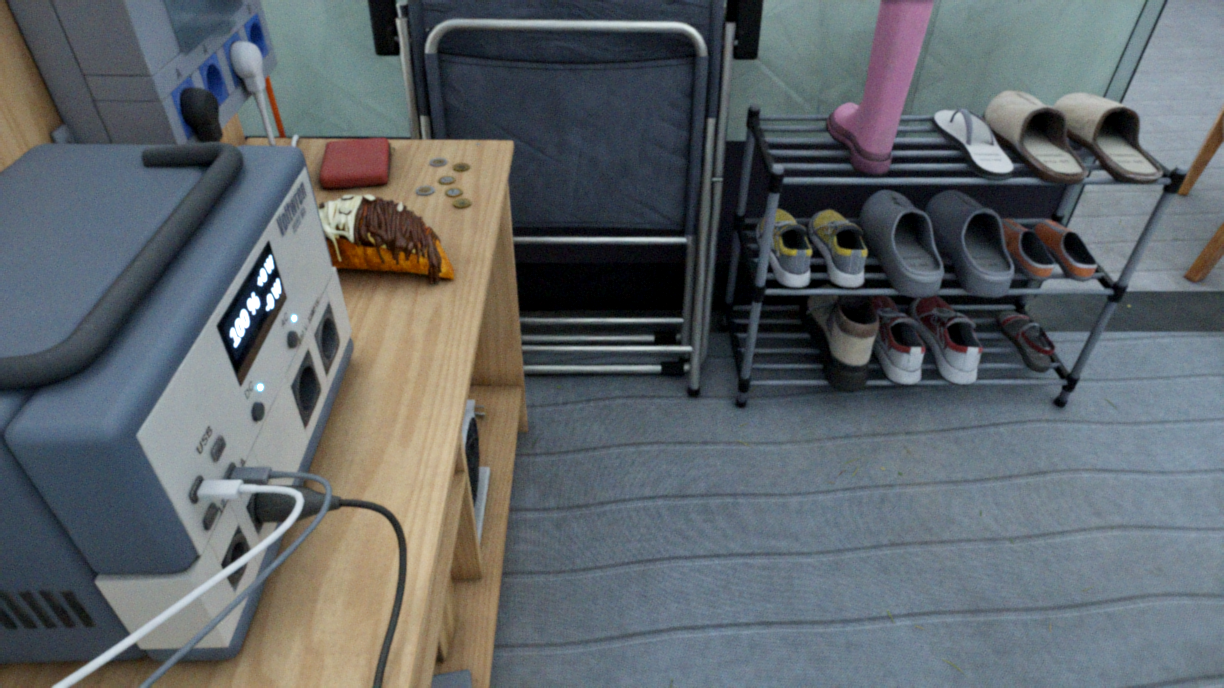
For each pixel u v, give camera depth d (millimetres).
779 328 1865
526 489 1472
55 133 773
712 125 1425
